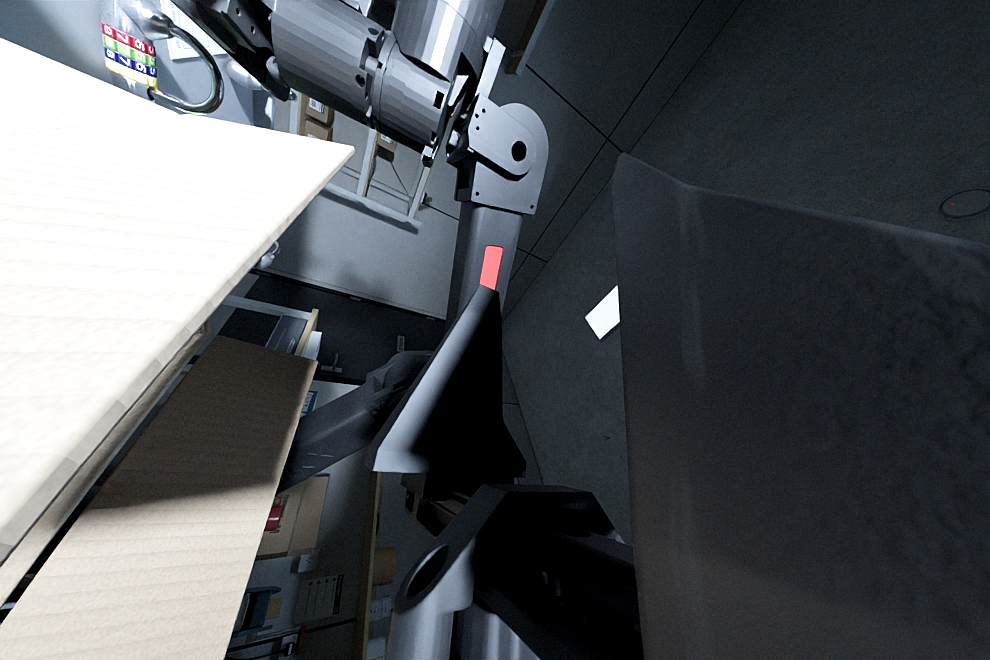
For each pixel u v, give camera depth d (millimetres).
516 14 1597
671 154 1951
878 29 1160
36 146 66
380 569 1234
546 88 1884
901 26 1100
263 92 383
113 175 63
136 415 153
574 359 2334
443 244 2606
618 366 1951
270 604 1016
